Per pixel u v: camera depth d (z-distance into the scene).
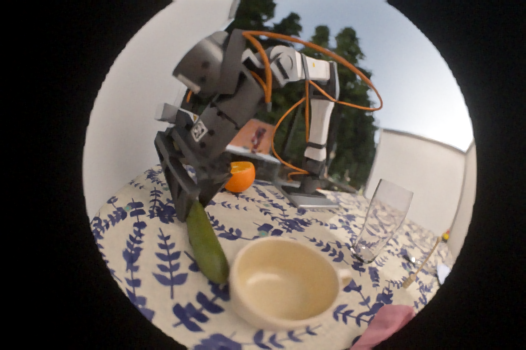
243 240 0.164
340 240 0.227
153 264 0.052
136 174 0.151
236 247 0.145
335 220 0.329
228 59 0.078
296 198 0.394
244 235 0.176
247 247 0.087
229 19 0.211
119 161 0.081
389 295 0.059
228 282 0.088
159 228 0.101
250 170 0.297
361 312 0.051
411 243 0.209
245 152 2.949
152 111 0.165
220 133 0.128
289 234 0.216
